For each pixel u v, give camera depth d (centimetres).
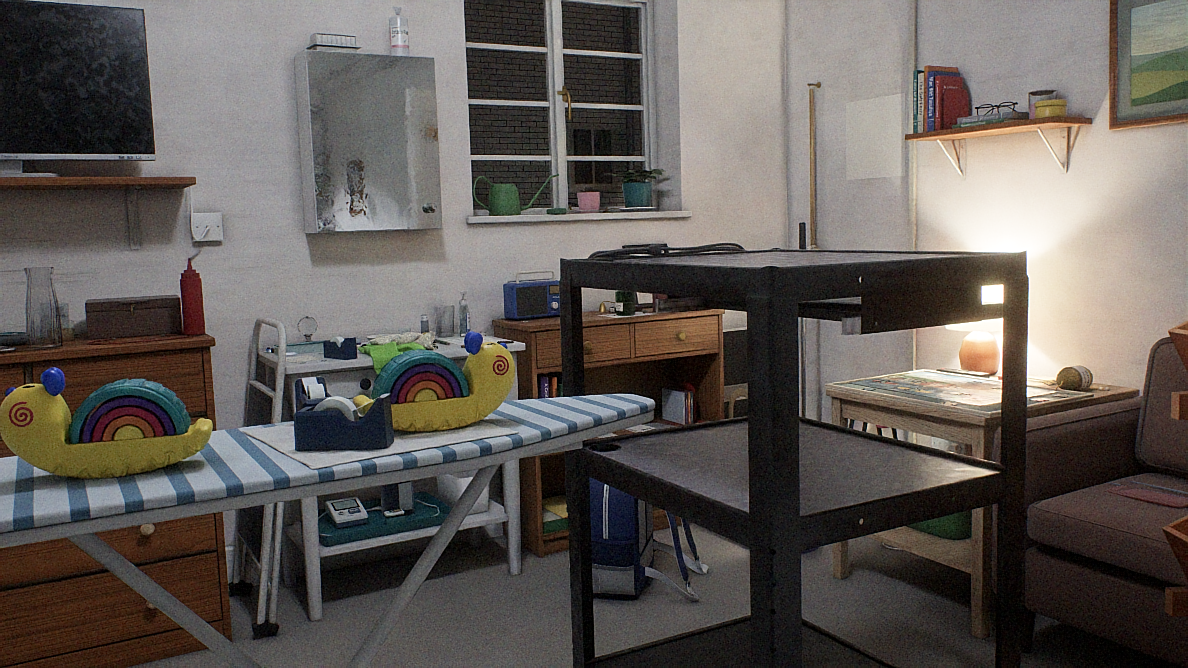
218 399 305.6
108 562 118.3
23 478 111.5
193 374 259.3
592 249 368.8
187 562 262.2
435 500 324.3
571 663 250.7
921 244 353.5
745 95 399.2
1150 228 280.5
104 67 268.3
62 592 247.7
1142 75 277.6
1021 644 248.4
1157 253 279.4
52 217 279.2
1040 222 311.0
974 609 258.2
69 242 281.8
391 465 114.4
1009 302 164.5
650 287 167.8
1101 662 241.7
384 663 254.3
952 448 341.5
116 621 254.5
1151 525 214.2
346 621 282.5
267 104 306.2
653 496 172.2
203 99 296.8
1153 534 210.9
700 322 357.1
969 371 309.9
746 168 402.3
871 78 367.8
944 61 338.2
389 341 300.1
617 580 287.8
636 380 380.3
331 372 282.5
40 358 239.7
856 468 177.0
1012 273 164.7
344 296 323.0
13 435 107.1
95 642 252.4
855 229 381.3
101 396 109.3
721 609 282.3
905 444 192.4
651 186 381.9
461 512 131.3
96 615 252.0
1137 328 286.3
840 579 302.2
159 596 121.5
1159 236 278.5
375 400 128.3
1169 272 276.8
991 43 321.3
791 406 142.9
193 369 259.2
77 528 98.8
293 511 320.0
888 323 158.6
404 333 300.0
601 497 288.8
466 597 297.9
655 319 346.1
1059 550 237.0
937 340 350.7
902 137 357.0
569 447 135.7
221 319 304.2
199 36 294.8
